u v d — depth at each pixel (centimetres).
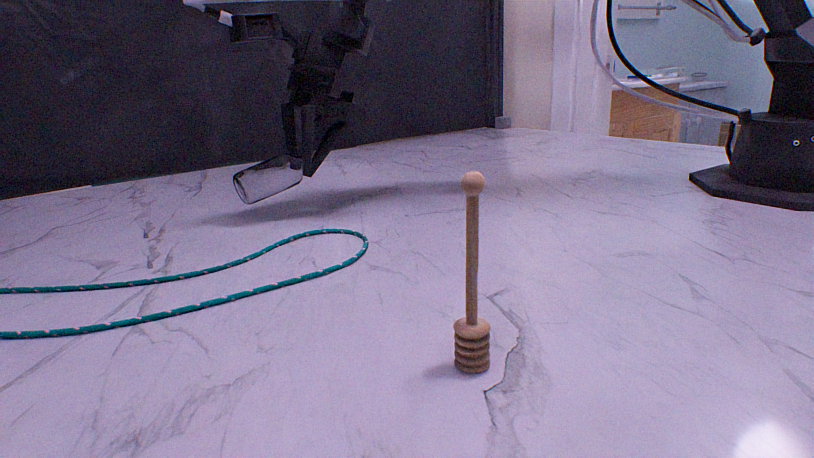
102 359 31.9
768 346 28.9
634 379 26.8
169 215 64.7
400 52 113.9
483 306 35.8
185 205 69.3
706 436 22.5
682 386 26.0
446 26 116.9
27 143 80.6
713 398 24.9
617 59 252.9
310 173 57.4
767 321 31.5
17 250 54.5
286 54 98.7
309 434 24.3
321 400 26.7
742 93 304.3
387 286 40.0
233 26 50.7
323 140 56.5
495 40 119.6
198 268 46.2
